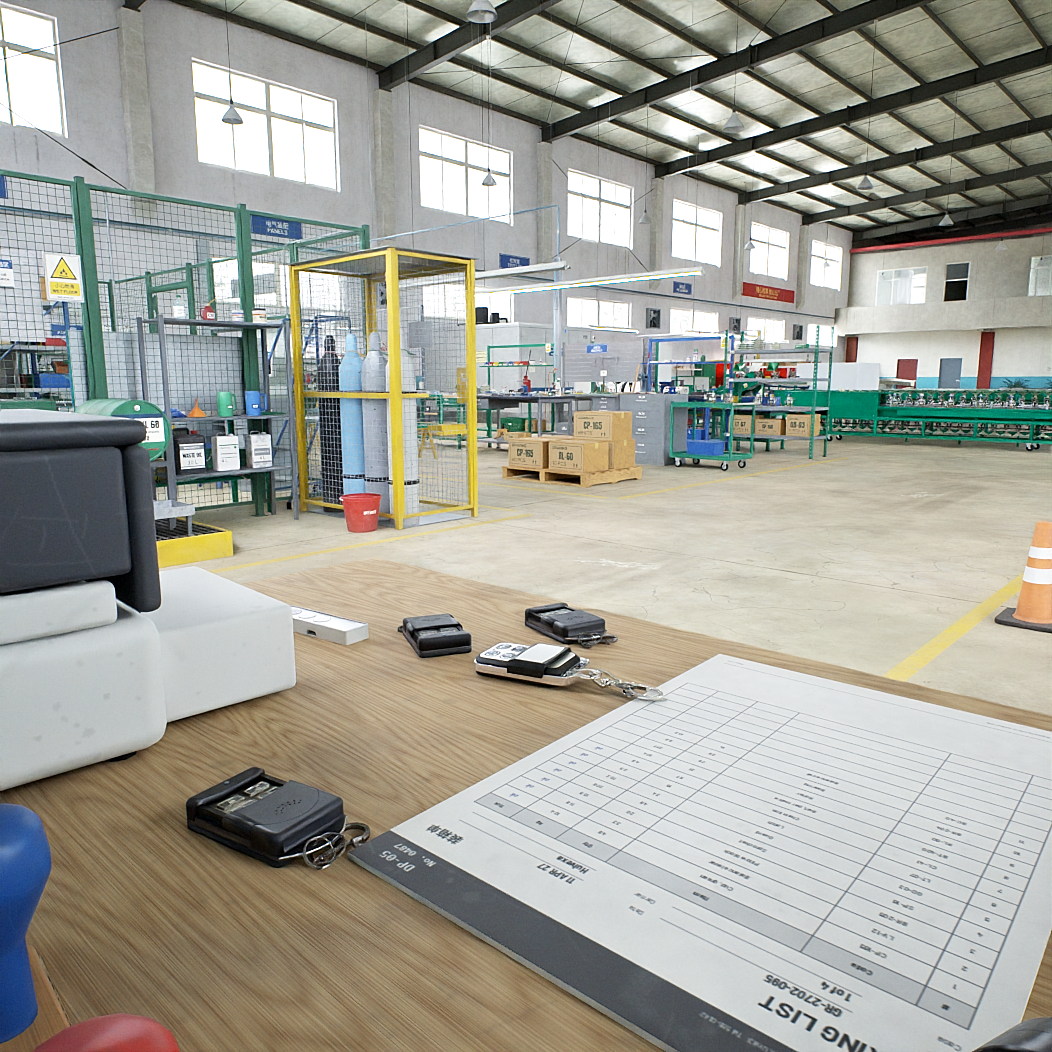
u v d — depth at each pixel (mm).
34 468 336
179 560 4826
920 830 322
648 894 282
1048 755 386
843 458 11279
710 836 318
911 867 298
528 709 447
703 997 235
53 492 342
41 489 339
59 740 356
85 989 242
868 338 41651
